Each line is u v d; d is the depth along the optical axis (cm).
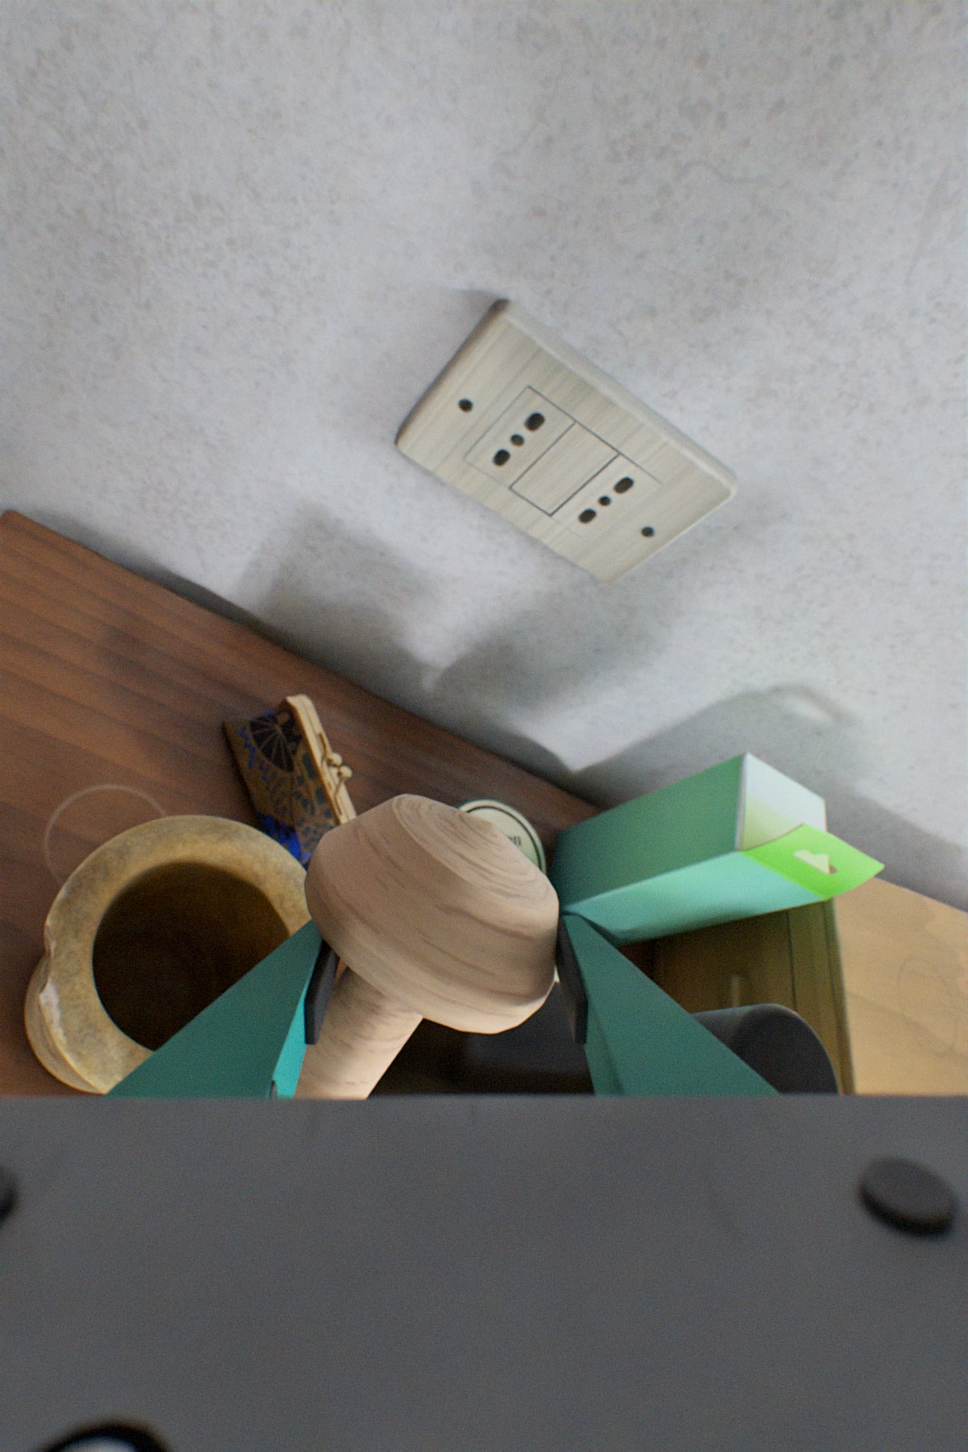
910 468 32.1
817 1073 19.5
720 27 22.2
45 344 34.7
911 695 43.1
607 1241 5.5
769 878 40.7
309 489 38.8
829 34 21.9
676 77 23.2
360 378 33.3
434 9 23.0
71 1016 24.4
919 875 59.1
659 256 27.3
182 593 47.3
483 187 26.5
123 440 38.4
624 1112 6.8
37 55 25.7
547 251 27.8
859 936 44.6
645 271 27.8
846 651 41.2
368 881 14.0
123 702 41.3
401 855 14.2
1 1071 33.3
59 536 42.6
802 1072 19.3
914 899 48.8
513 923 14.2
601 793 57.6
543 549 39.2
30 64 26.0
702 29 22.3
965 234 25.2
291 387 34.2
